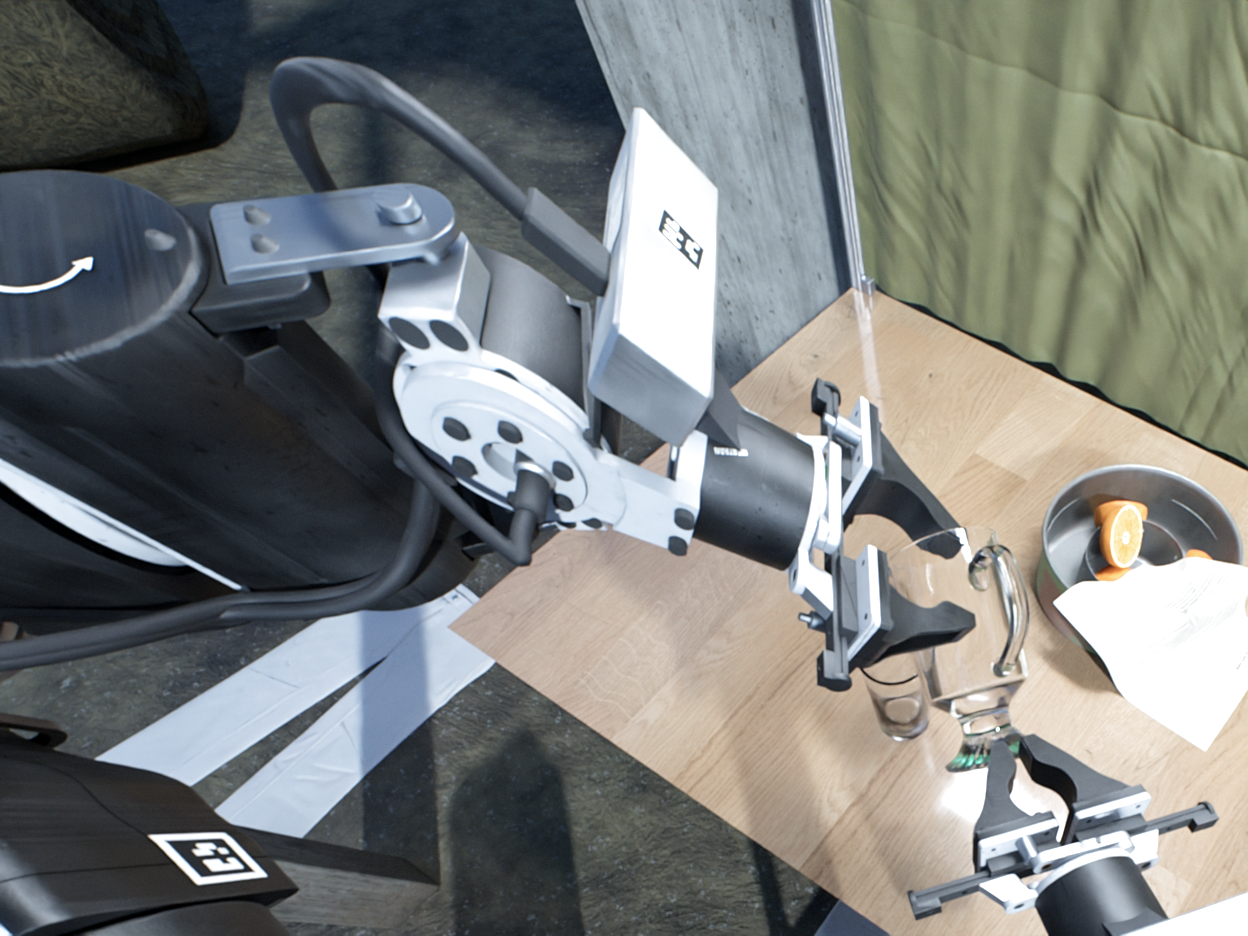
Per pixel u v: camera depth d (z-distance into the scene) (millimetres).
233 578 170
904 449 763
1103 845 244
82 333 116
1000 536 721
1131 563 670
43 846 137
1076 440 781
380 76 107
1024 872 258
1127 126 571
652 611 666
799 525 216
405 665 1504
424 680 1491
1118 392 793
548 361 158
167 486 144
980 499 740
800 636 662
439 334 140
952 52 600
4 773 141
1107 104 570
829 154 817
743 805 593
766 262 1029
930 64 620
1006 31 563
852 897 566
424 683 1488
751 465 198
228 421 137
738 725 623
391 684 1484
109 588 153
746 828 585
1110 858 234
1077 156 618
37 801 143
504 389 149
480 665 1511
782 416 775
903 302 943
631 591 674
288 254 127
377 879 1183
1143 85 543
